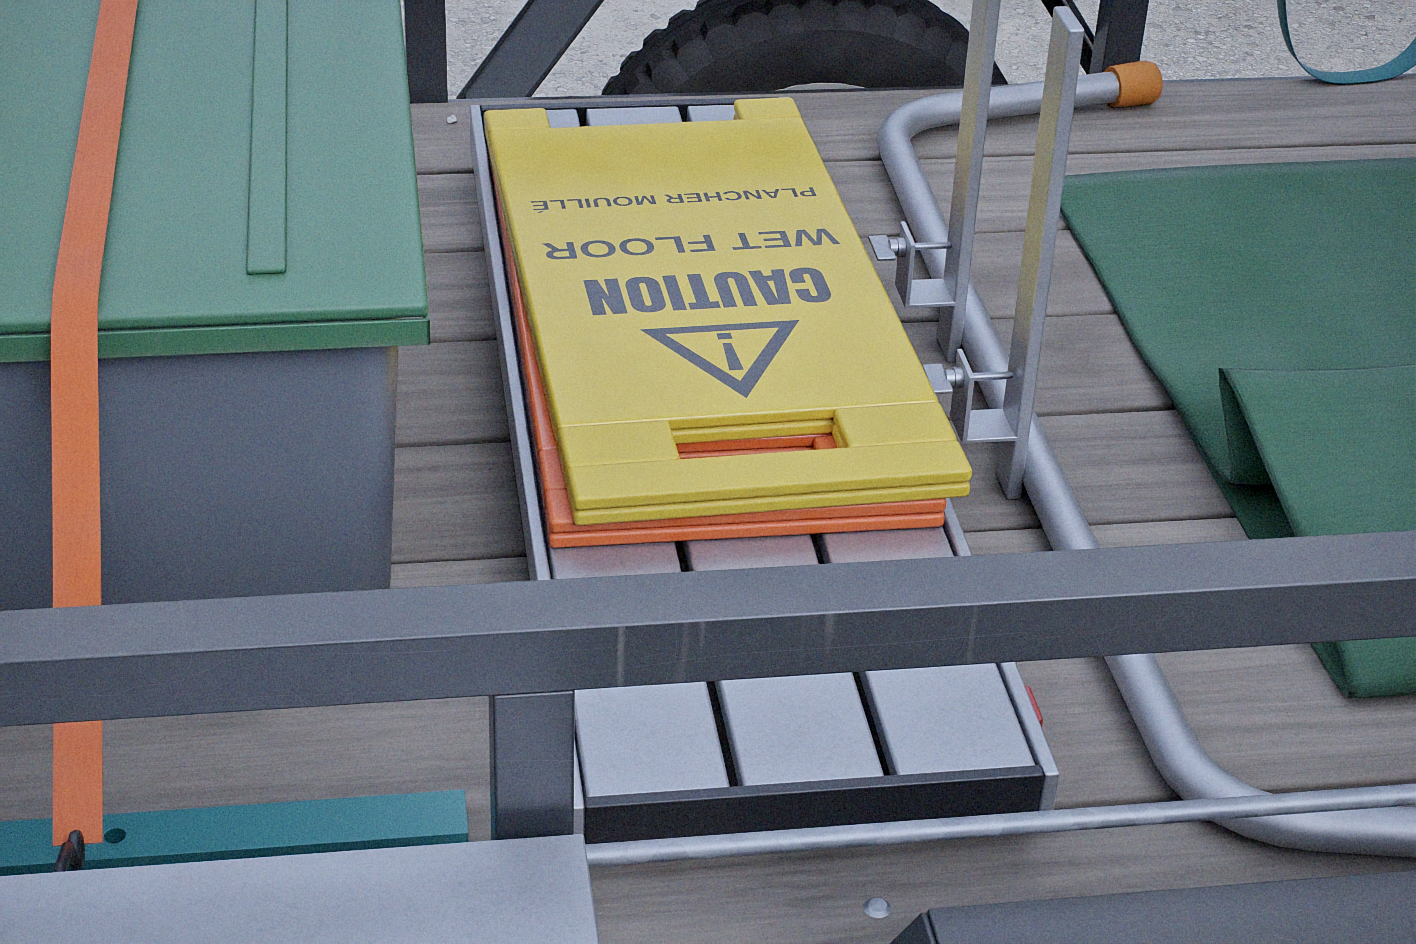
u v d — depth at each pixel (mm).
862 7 2425
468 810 1469
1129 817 1250
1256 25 3697
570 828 1174
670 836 1402
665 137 2008
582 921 1112
